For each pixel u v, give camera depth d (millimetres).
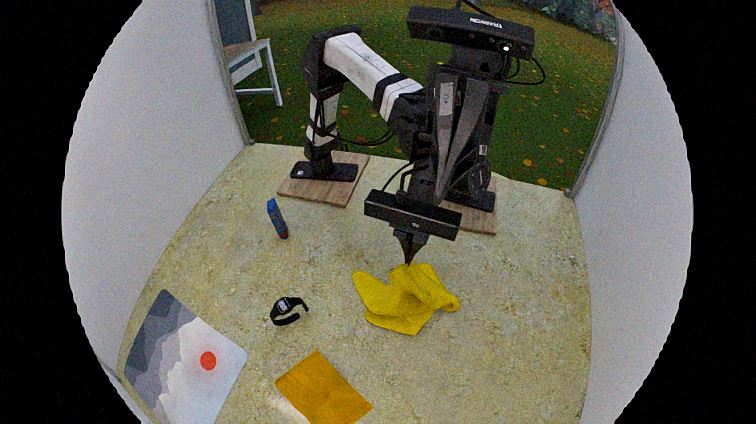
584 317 502
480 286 590
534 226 688
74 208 304
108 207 448
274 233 712
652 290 279
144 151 549
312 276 627
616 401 232
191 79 643
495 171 2017
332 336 533
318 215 746
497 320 533
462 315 549
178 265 646
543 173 1995
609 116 514
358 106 2725
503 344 497
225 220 748
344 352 511
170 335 507
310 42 429
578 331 483
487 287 587
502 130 2391
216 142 836
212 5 568
